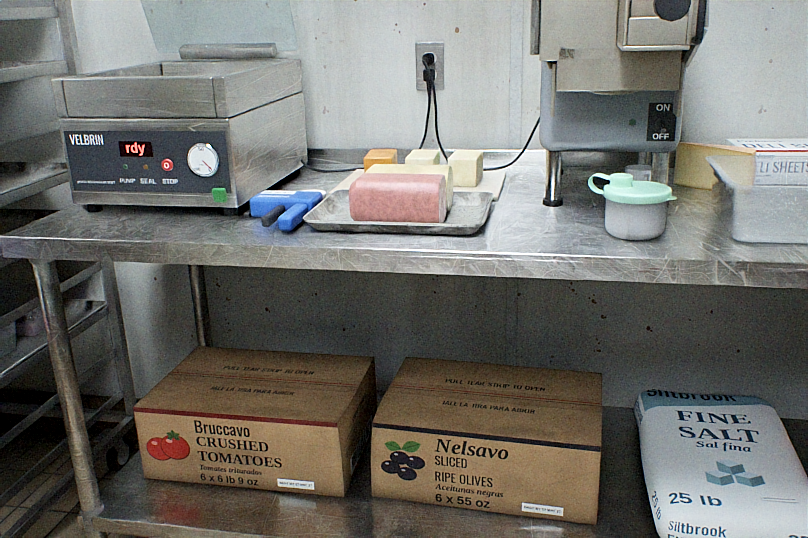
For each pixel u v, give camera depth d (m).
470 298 2.058
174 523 1.621
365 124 1.955
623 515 1.605
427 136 1.935
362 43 1.889
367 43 1.887
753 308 1.922
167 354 2.303
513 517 1.609
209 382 1.819
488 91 1.869
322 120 1.973
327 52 1.913
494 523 1.592
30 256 1.425
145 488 1.742
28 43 2.057
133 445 2.379
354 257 1.301
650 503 1.549
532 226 1.387
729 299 1.926
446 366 1.864
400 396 1.729
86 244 1.394
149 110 1.456
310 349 2.204
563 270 1.239
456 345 2.111
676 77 1.260
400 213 1.360
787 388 1.973
